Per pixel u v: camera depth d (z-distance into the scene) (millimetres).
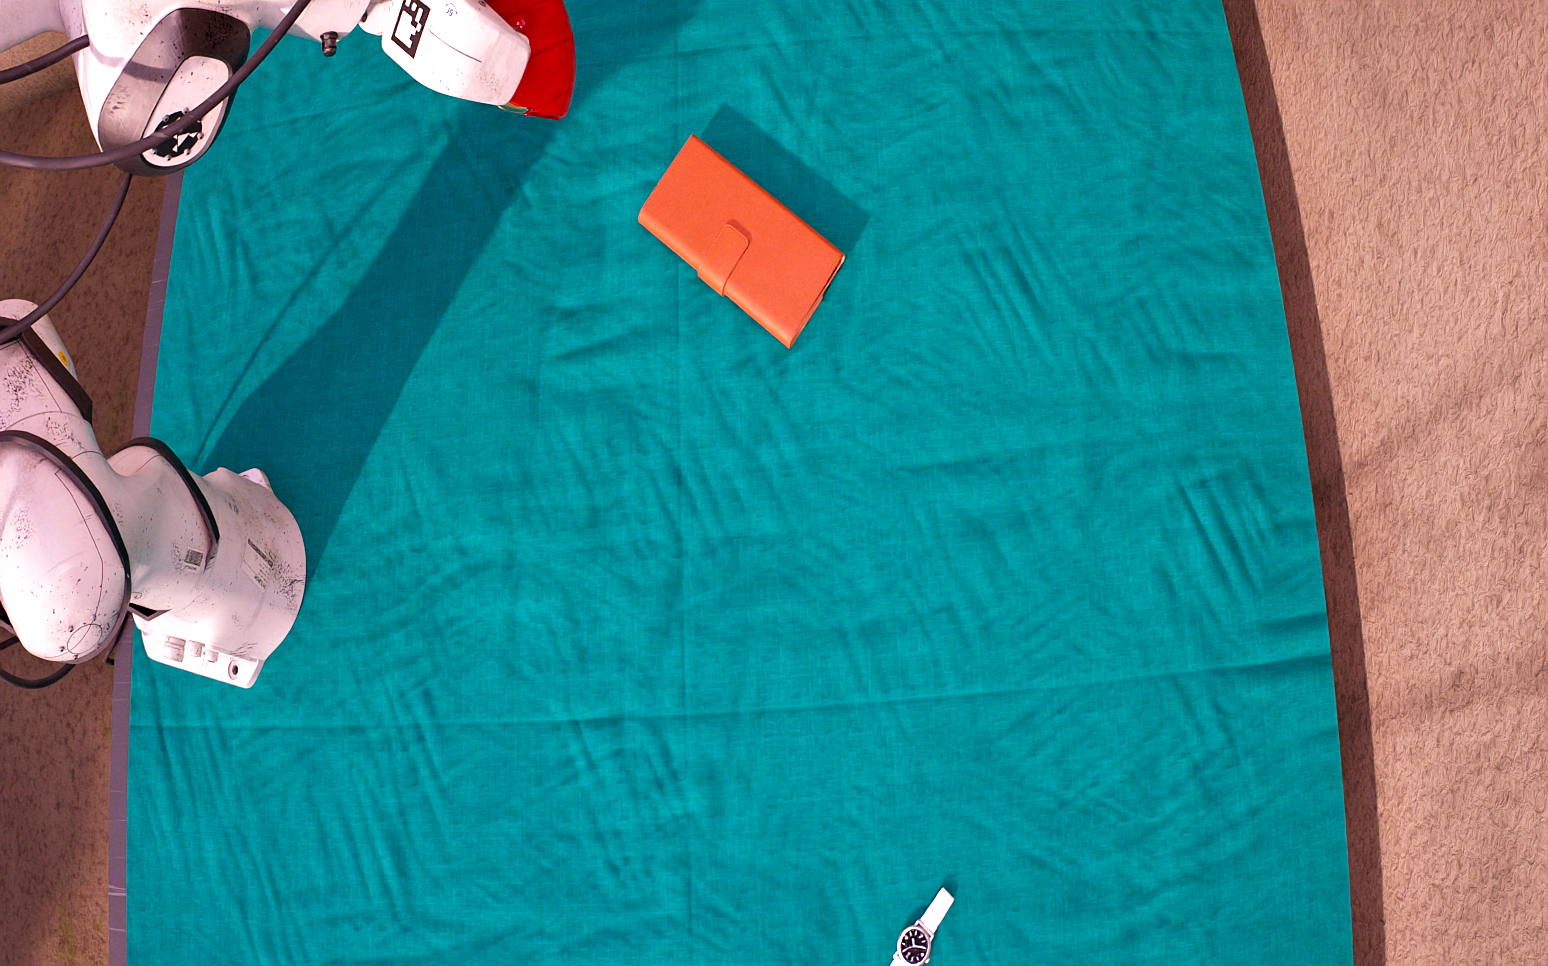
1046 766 870
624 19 1047
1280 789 852
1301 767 854
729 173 972
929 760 878
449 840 885
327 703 916
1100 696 880
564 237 997
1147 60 1005
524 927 867
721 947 855
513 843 882
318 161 1038
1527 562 652
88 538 586
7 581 555
